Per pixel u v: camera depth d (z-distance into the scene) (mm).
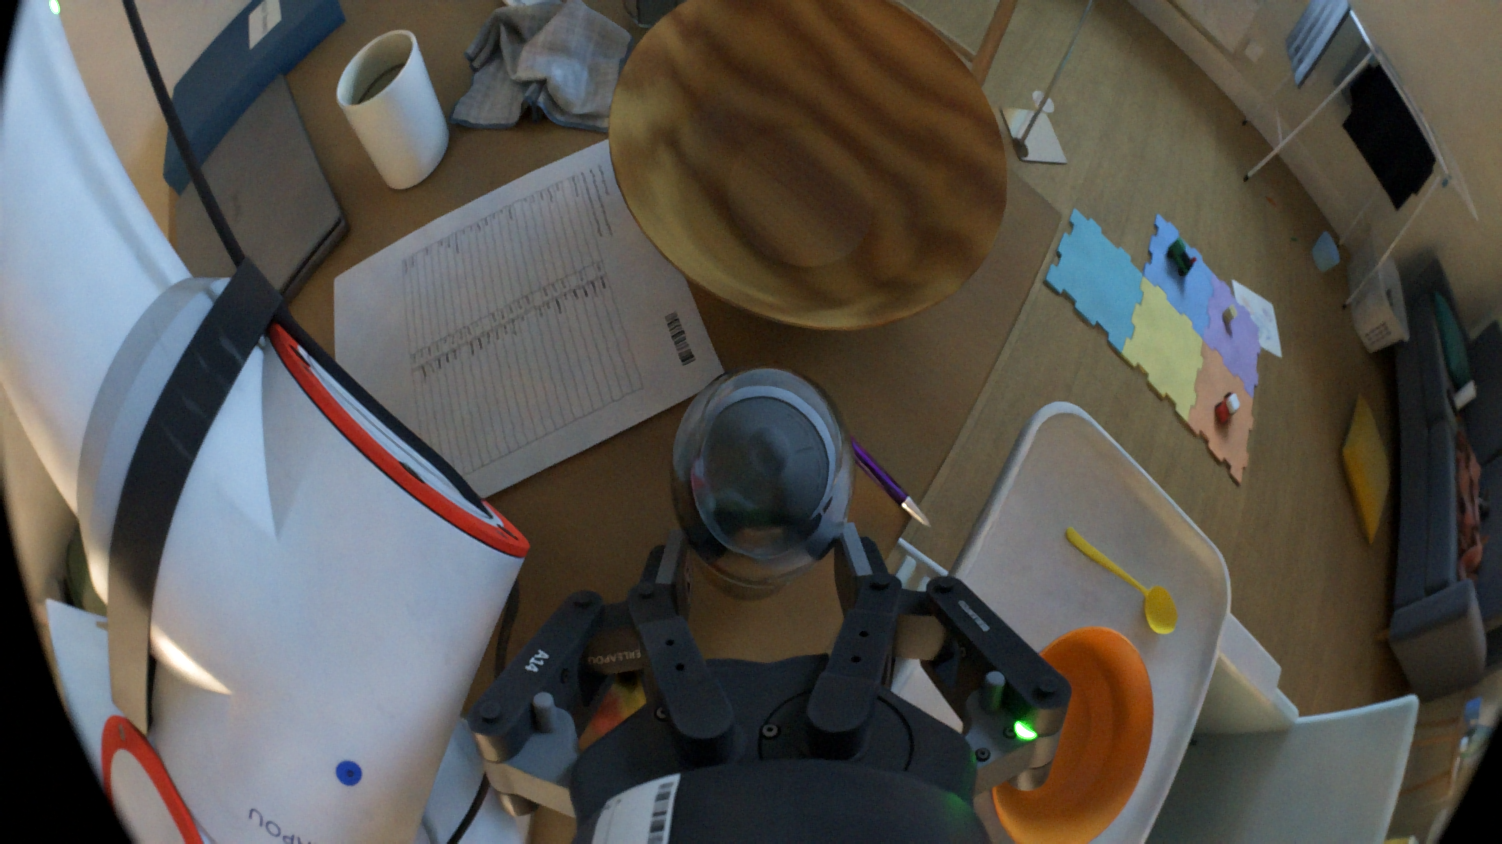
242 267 86
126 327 52
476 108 417
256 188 332
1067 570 293
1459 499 610
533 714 88
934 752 79
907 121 415
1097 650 245
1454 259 1051
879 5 409
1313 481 1123
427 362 317
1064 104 1693
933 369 362
